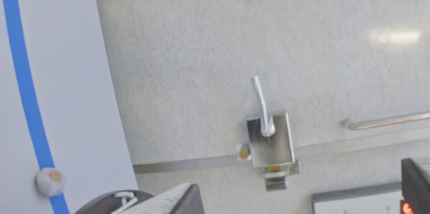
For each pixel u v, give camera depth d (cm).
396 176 89.1
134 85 94.5
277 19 81.6
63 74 63.2
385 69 77.1
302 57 81.8
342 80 80.3
